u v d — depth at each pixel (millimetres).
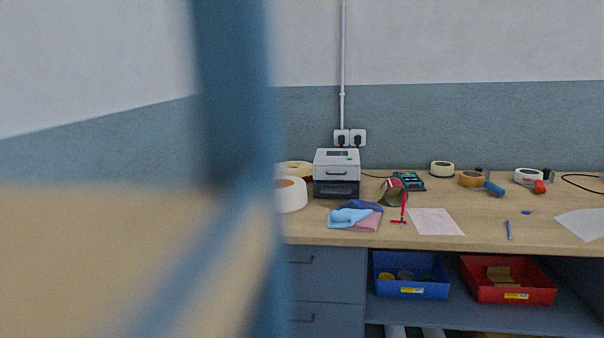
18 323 81
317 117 1734
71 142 768
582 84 1525
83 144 804
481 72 1564
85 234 124
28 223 134
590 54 1482
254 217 139
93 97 834
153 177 1102
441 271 1437
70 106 764
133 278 97
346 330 1254
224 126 152
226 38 139
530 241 1045
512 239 1059
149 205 148
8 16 620
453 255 1658
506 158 1678
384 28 1556
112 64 900
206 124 153
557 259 1474
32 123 671
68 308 86
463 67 1567
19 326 80
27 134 661
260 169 156
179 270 80
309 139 1778
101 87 861
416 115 1666
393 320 1258
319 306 1233
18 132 642
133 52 989
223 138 154
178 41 1256
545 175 1534
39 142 687
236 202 119
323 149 1568
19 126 644
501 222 1169
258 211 146
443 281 1403
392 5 1521
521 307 1302
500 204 1311
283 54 1653
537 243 1032
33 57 671
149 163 1078
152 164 1095
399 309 1312
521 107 1591
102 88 864
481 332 1449
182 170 1300
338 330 1259
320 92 1690
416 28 1539
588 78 1514
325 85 1676
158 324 67
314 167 1374
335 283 1191
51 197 161
